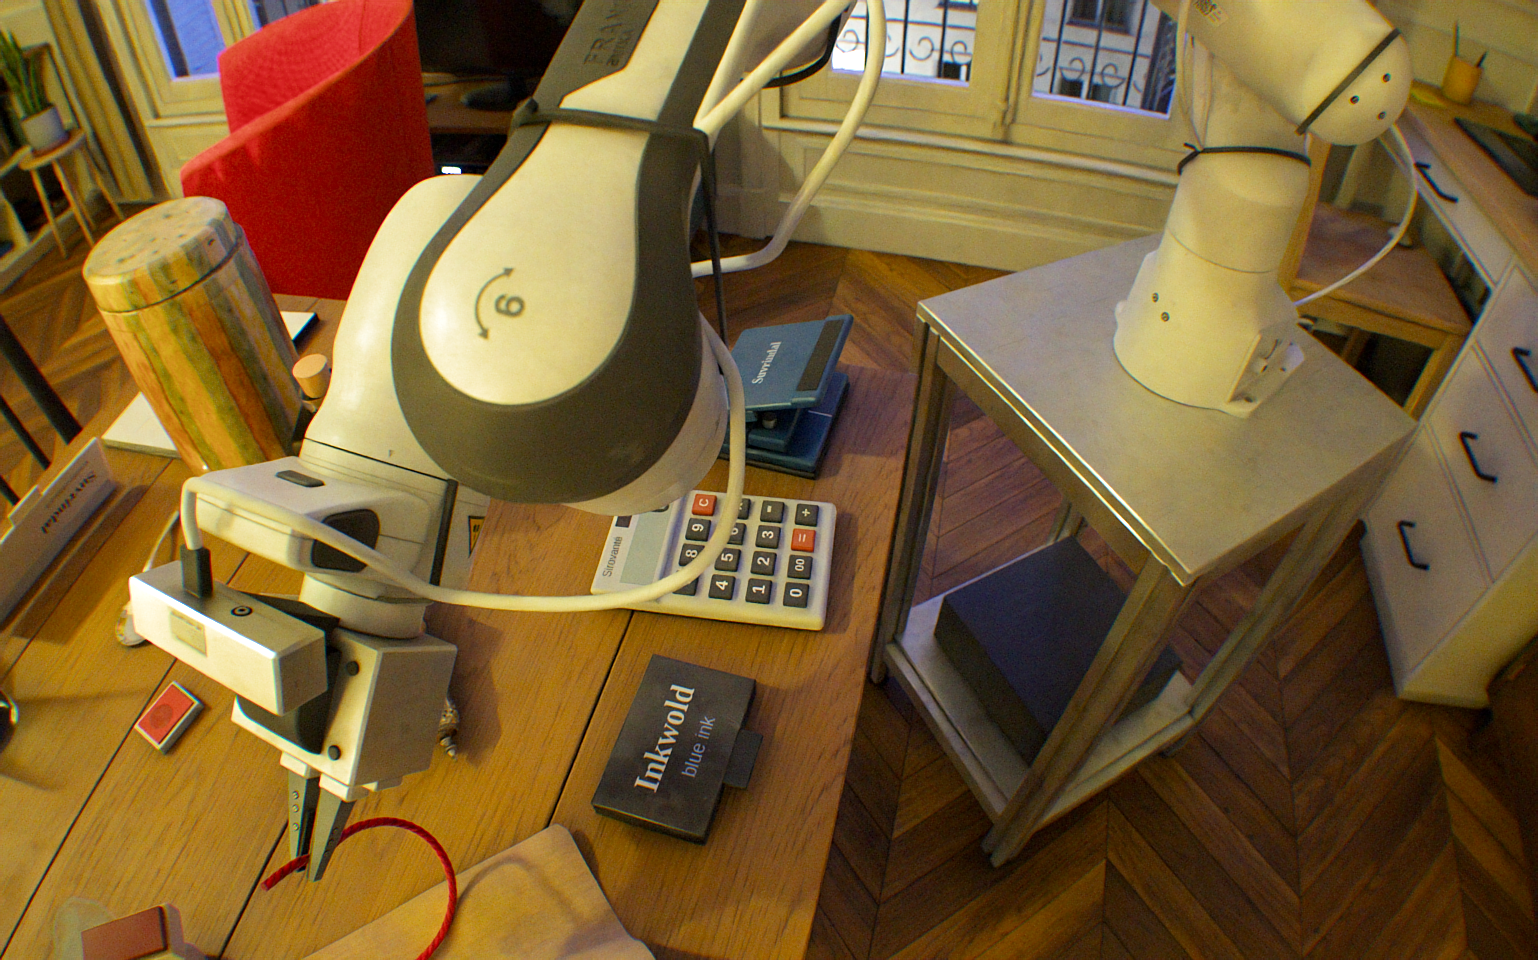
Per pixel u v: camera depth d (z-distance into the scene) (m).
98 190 2.746
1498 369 1.045
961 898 1.092
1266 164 0.576
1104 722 0.797
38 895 0.396
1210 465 0.669
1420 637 1.176
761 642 0.539
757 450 0.638
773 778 0.474
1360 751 1.187
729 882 0.431
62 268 2.491
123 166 2.530
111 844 0.427
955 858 1.135
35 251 2.538
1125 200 1.954
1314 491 0.644
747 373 0.643
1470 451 1.068
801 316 2.041
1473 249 1.127
